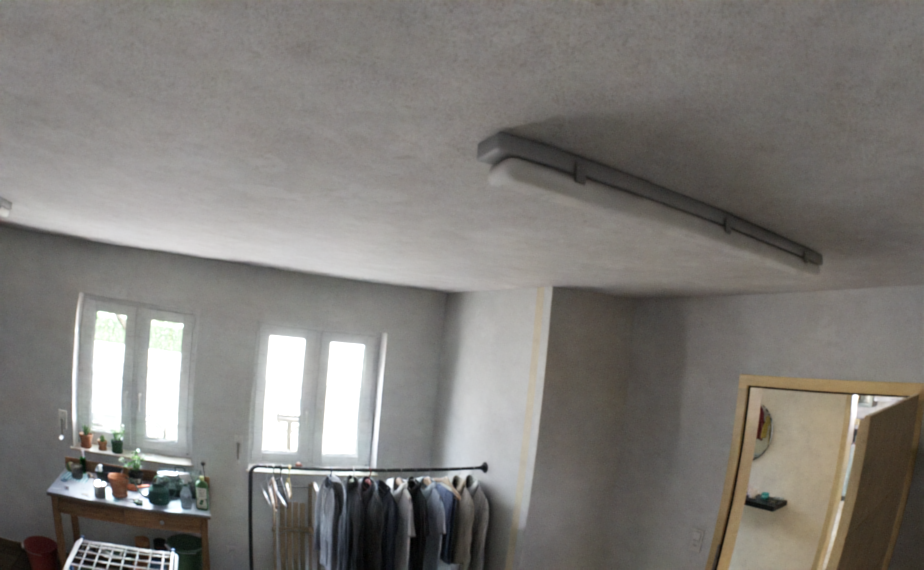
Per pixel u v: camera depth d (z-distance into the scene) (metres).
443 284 3.482
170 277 3.226
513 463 3.009
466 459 3.521
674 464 2.713
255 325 3.491
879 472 1.094
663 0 0.404
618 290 2.853
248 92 0.692
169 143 0.927
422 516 2.856
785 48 0.424
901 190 0.697
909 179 0.641
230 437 3.333
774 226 1.109
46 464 2.621
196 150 0.972
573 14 0.456
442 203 1.289
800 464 3.395
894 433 1.185
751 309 2.438
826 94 0.485
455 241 1.810
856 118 0.515
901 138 0.520
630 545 2.851
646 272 2.081
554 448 2.896
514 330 3.238
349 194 1.275
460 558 2.995
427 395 4.062
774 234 1.160
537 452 2.838
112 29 0.479
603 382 3.094
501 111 0.715
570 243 1.638
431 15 0.486
